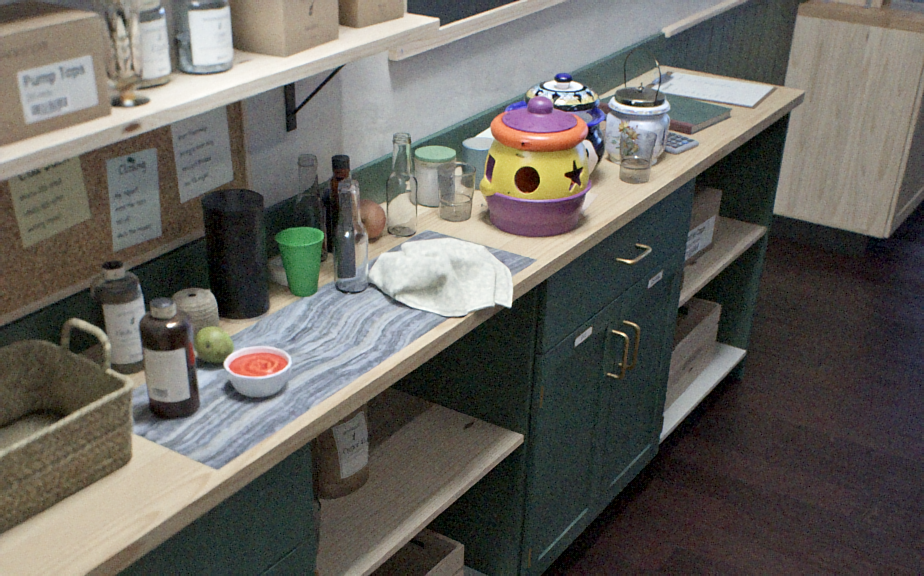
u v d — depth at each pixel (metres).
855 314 4.115
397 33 1.957
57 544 1.440
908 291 4.284
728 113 2.975
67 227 1.766
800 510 3.101
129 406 1.547
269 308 1.992
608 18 3.070
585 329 2.463
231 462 1.600
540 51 2.824
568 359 2.456
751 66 4.072
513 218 2.281
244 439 1.649
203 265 2.037
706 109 2.965
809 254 4.563
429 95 2.486
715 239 3.339
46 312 1.777
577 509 2.785
